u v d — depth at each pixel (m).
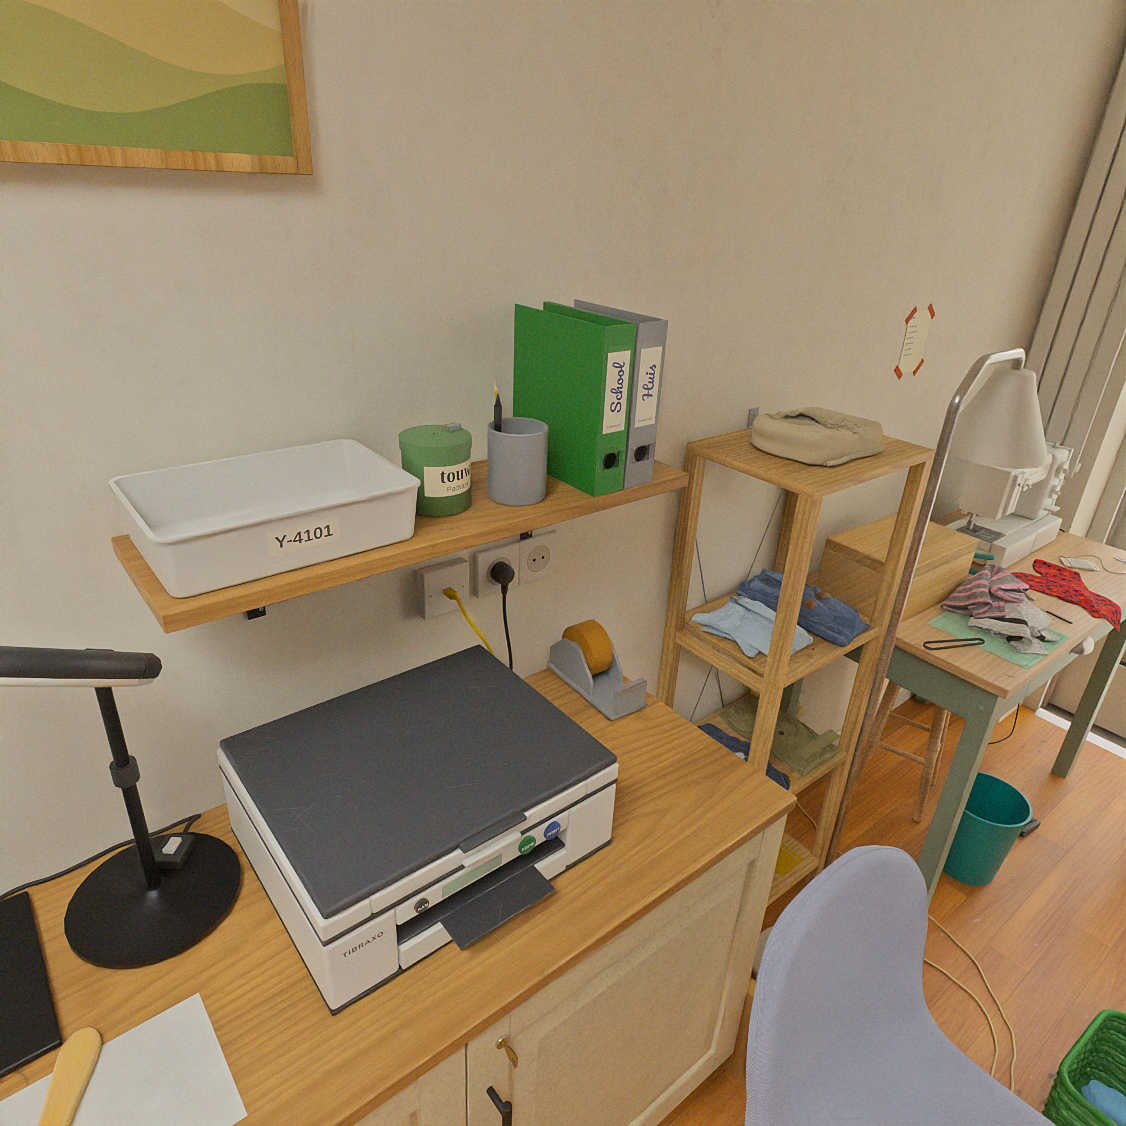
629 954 1.080
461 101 0.987
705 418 1.525
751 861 1.228
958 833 2.038
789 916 0.996
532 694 1.149
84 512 0.892
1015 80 1.763
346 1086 0.811
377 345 1.038
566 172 1.121
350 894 0.824
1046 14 1.741
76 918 0.955
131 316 0.848
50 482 0.859
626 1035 1.162
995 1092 1.166
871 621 1.711
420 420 1.123
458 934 0.916
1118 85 2.000
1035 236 2.109
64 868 1.039
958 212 1.822
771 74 1.298
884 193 1.615
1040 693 2.769
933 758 2.196
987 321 2.121
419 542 0.942
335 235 0.951
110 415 0.871
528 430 1.087
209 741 1.103
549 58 1.040
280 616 1.099
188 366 0.903
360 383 1.043
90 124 0.754
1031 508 2.209
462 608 1.210
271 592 0.833
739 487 1.684
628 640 1.639
